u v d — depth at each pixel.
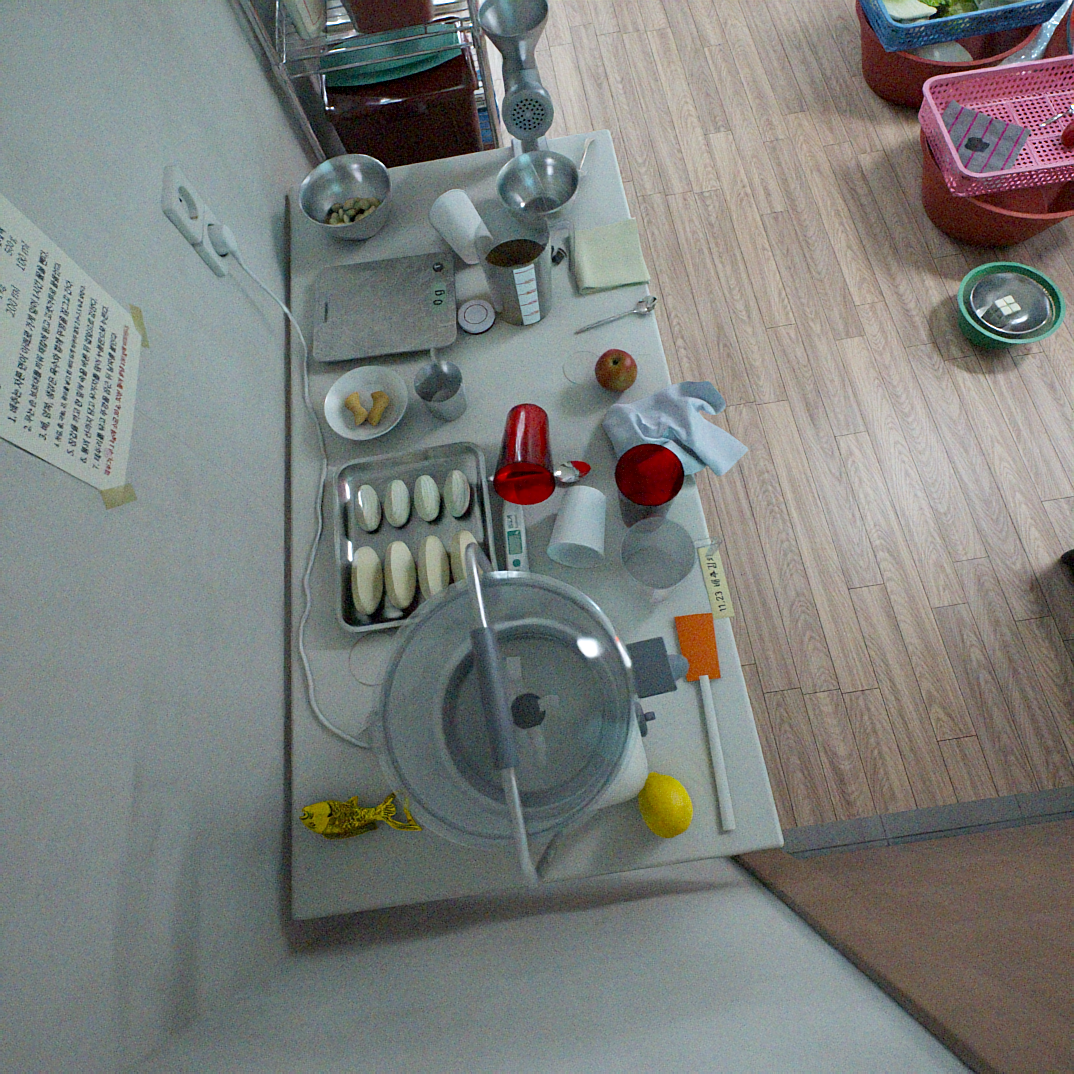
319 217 1.053
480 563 0.540
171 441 0.673
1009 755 1.371
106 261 0.616
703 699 0.766
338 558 0.849
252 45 1.088
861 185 1.923
